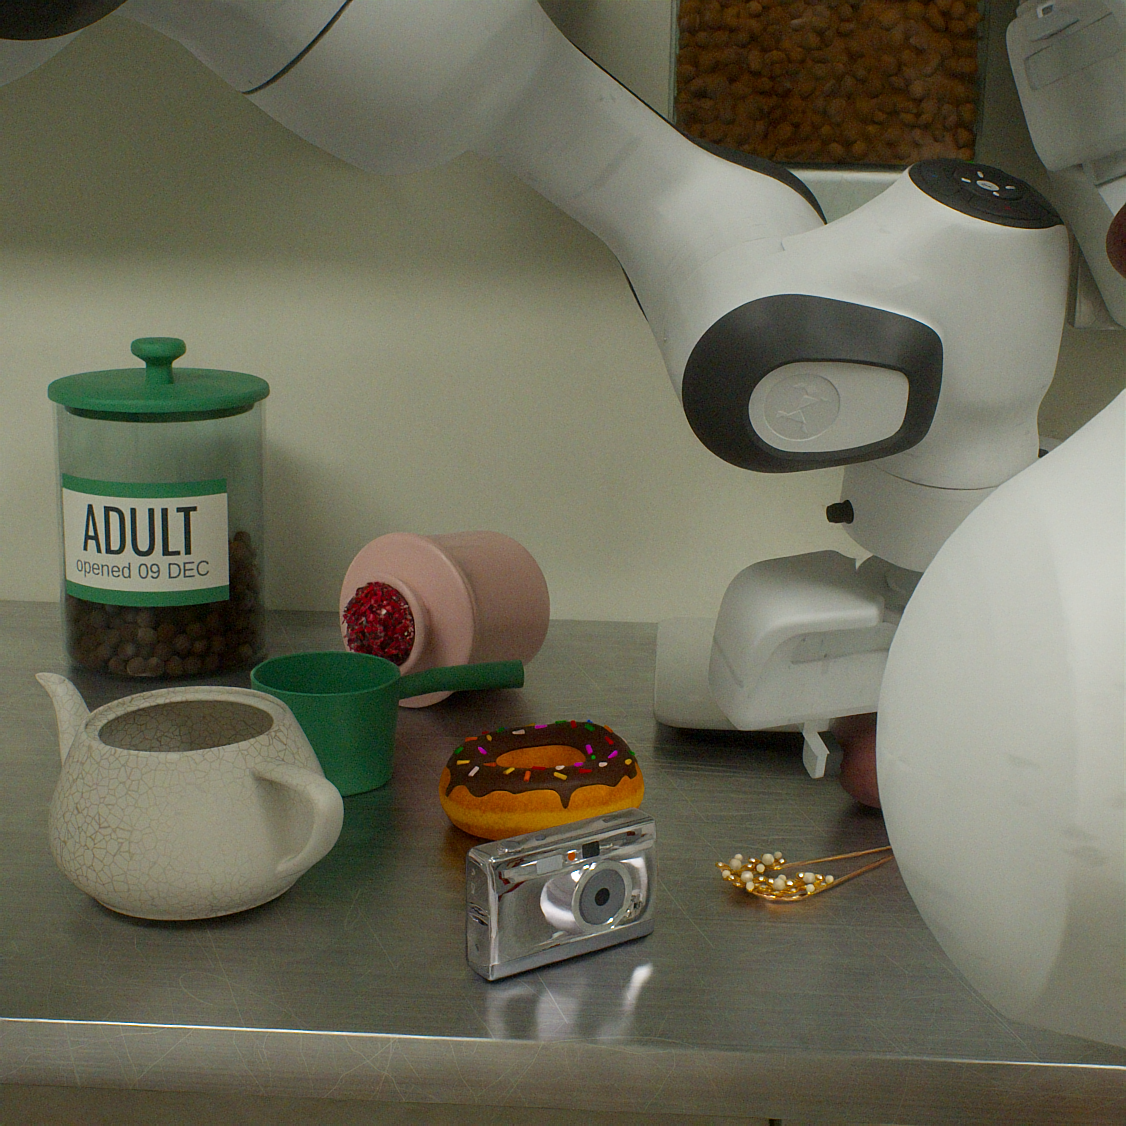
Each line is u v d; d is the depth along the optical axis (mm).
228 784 877
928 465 905
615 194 927
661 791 1072
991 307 859
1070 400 1346
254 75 753
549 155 904
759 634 951
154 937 882
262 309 1359
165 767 872
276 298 1357
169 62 1323
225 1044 803
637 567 1389
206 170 1339
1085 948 309
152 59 1323
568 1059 797
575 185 919
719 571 1386
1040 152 969
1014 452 910
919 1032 810
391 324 1357
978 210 848
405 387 1367
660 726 1177
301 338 1363
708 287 874
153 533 1208
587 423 1366
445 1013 817
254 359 1368
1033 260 854
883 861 978
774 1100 797
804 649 972
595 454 1371
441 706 1205
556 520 1384
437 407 1369
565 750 1038
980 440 898
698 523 1379
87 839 878
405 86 752
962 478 905
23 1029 806
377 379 1367
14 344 1374
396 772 1092
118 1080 810
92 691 1219
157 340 1243
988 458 904
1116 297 1206
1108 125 861
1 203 1351
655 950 880
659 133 919
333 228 1344
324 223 1343
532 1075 800
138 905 880
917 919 918
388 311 1355
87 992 829
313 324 1360
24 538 1407
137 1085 810
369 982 843
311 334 1362
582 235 1336
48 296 1365
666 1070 796
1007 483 347
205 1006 819
